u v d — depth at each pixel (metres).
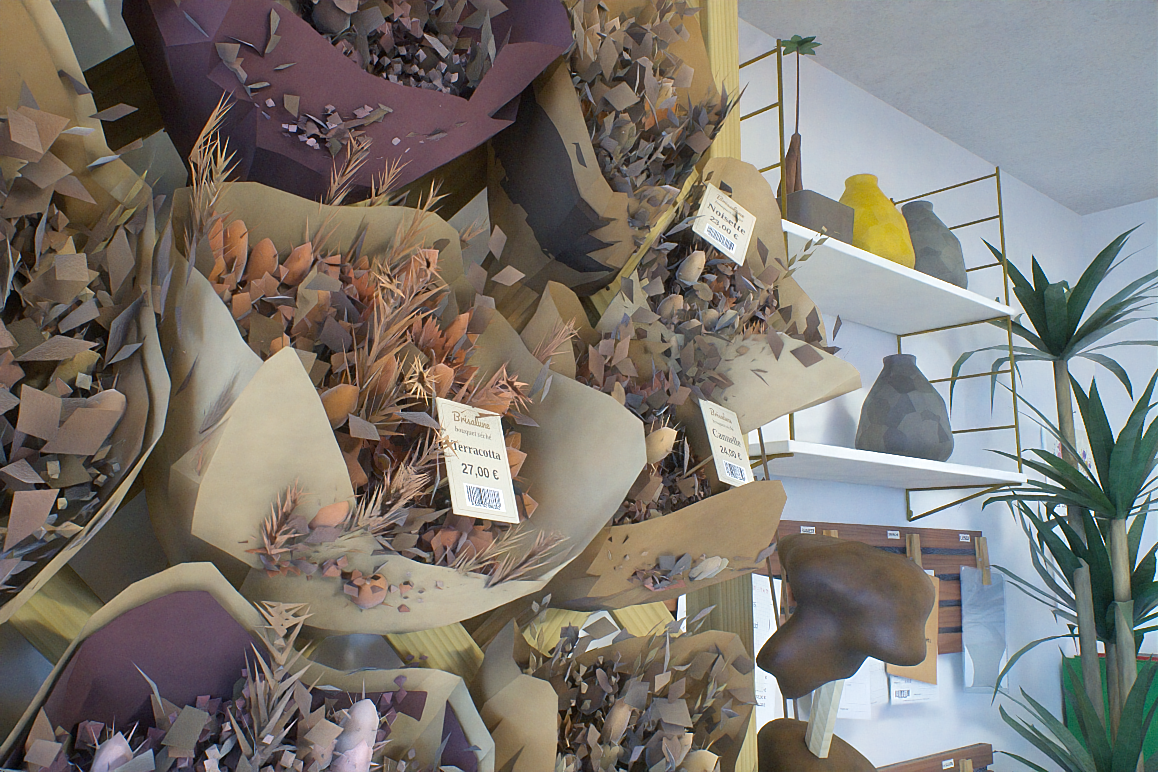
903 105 1.840
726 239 0.690
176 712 0.450
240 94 0.456
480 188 0.742
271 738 0.440
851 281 1.411
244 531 0.415
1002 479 1.499
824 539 0.820
